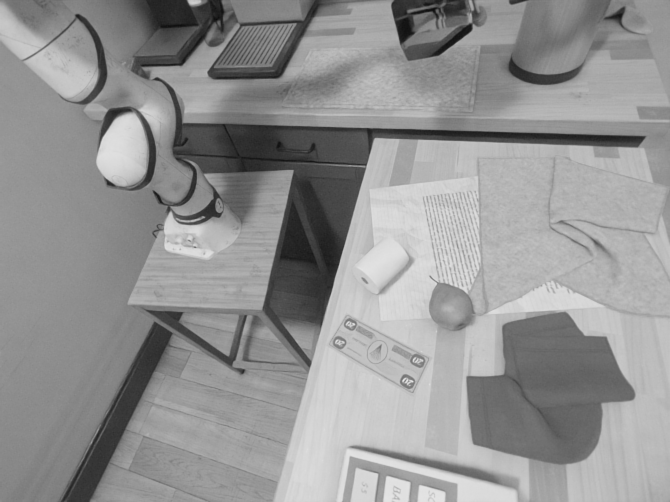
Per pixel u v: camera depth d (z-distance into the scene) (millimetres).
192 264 926
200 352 1609
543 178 668
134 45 1295
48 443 1181
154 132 650
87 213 1206
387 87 905
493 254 596
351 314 592
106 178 641
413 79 904
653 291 524
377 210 700
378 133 928
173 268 930
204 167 1249
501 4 1030
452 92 849
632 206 602
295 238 1518
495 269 584
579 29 708
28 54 515
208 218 851
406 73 923
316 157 1059
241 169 1203
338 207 1249
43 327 1115
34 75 998
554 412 460
